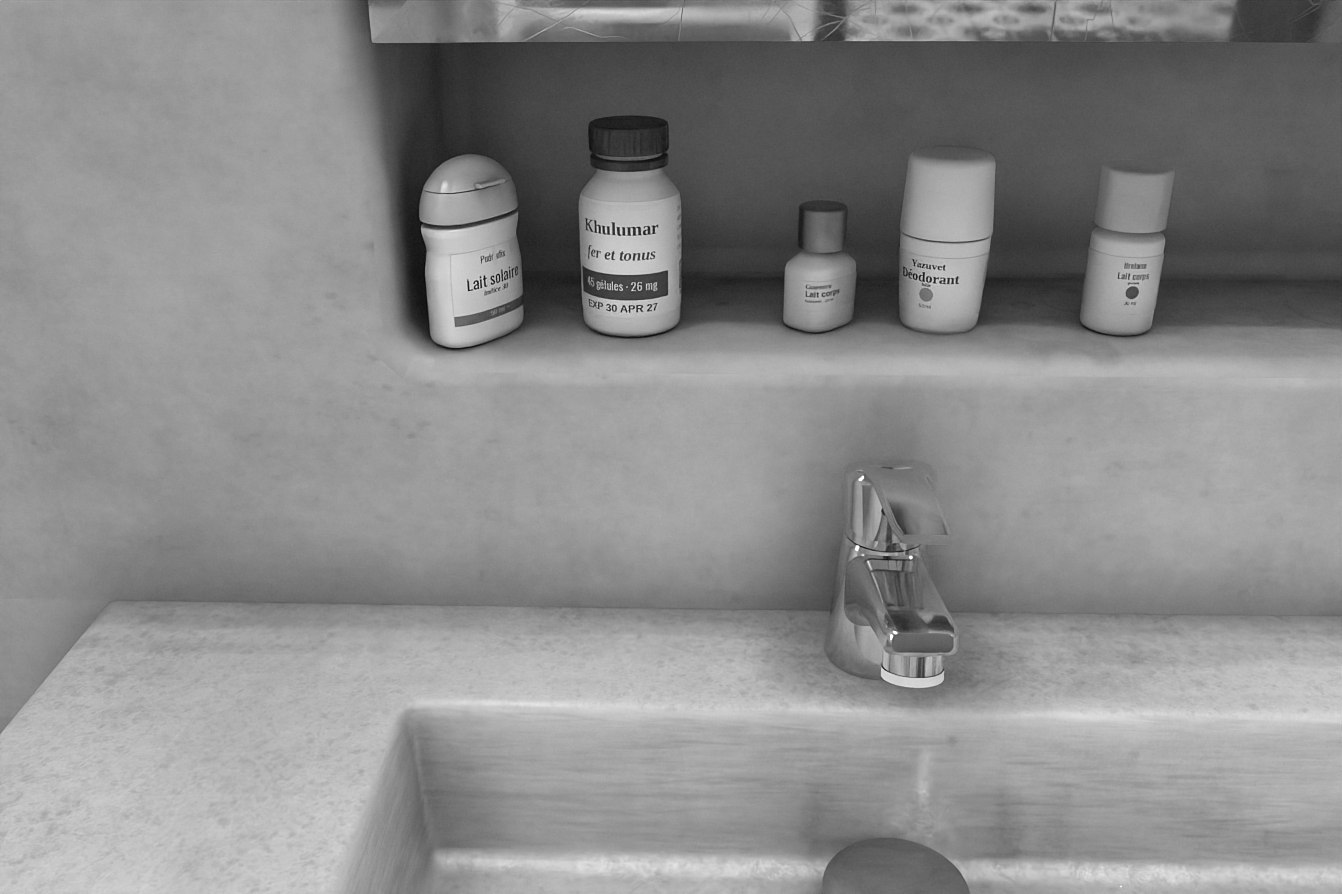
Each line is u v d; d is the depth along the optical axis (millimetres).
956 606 600
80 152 523
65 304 552
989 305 621
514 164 659
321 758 504
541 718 536
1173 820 542
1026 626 589
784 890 540
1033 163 648
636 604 606
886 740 533
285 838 461
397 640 582
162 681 553
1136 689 542
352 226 532
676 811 550
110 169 525
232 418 572
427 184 542
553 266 676
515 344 573
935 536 441
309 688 548
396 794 513
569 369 560
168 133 518
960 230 557
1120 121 638
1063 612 599
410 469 580
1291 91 628
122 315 553
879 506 519
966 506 577
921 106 638
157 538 601
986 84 633
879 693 542
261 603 613
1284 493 569
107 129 518
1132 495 572
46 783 490
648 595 604
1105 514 576
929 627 449
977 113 639
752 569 596
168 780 491
